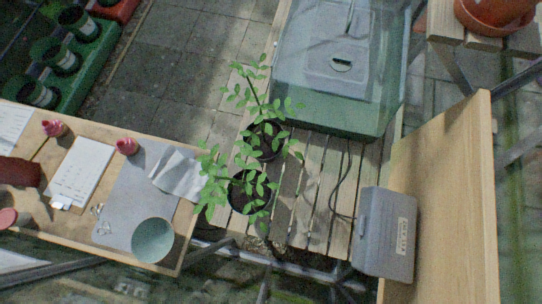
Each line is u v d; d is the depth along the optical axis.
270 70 0.900
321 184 0.762
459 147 0.438
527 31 0.385
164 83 1.798
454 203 0.419
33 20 1.906
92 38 1.799
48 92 1.567
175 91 1.775
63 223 0.726
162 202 0.742
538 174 1.470
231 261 1.436
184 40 1.926
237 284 1.369
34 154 0.793
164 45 1.910
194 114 1.714
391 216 0.471
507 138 1.649
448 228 0.419
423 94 1.761
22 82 1.541
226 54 1.881
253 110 0.419
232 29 1.960
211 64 1.851
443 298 0.394
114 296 0.990
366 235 0.456
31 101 1.484
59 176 0.770
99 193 0.755
